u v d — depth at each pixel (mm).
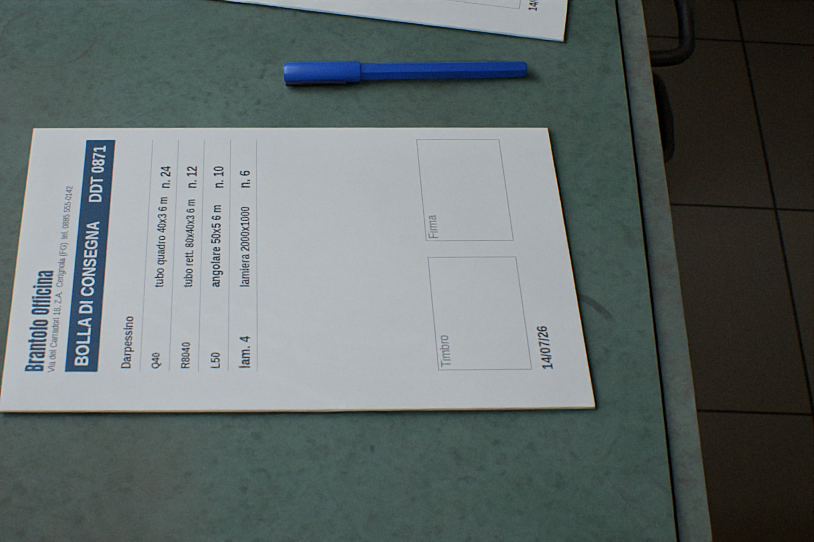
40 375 934
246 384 934
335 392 932
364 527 878
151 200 1028
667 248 1020
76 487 889
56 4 1159
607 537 875
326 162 1055
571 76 1121
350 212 1026
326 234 1013
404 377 941
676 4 1253
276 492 891
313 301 977
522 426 925
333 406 925
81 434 912
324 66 1101
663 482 899
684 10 1243
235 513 881
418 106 1099
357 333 961
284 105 1096
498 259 1003
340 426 922
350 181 1044
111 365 940
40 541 865
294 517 881
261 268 993
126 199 1028
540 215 1029
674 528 879
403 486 896
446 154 1063
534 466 906
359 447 912
